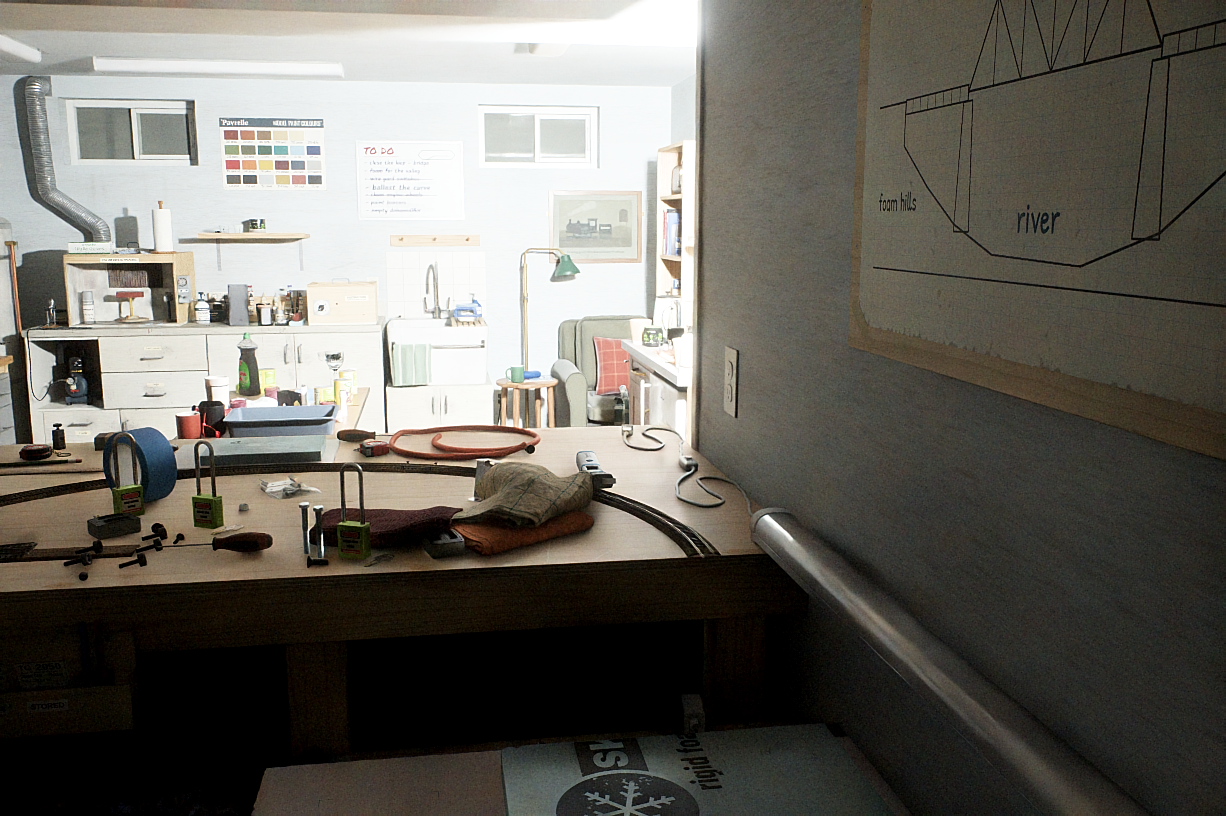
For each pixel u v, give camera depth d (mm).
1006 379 927
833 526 1363
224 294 6481
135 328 5896
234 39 4924
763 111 1600
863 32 1209
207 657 1798
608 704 1927
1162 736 747
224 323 6175
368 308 6090
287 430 3673
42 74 6109
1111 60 771
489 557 1418
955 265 1011
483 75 6164
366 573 1355
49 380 6134
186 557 1419
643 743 1196
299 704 1371
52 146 6215
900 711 1178
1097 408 800
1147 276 739
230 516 1614
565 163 6818
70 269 5936
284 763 1851
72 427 5916
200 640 1336
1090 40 795
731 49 1759
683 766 1146
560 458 2004
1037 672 903
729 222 1801
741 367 1755
